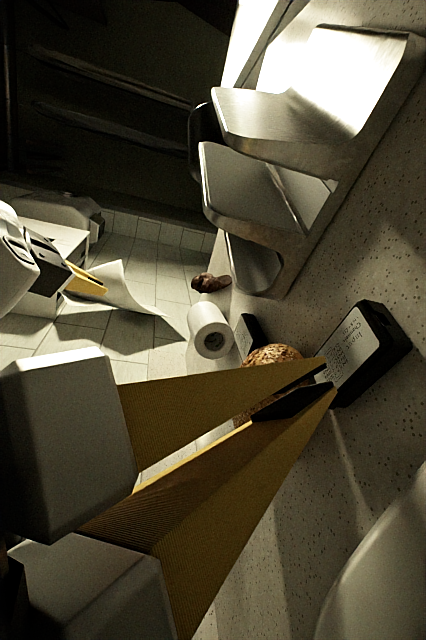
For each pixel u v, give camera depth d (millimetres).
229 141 160
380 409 132
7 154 1422
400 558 101
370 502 129
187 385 51
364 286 154
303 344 199
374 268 149
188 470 62
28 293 586
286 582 176
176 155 1575
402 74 140
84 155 1726
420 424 114
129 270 973
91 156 1733
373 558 111
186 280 1024
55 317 616
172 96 1254
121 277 591
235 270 241
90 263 942
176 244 1395
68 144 1693
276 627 179
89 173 1770
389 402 128
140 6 1485
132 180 1816
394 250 139
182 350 638
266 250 244
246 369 65
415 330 122
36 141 1439
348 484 142
